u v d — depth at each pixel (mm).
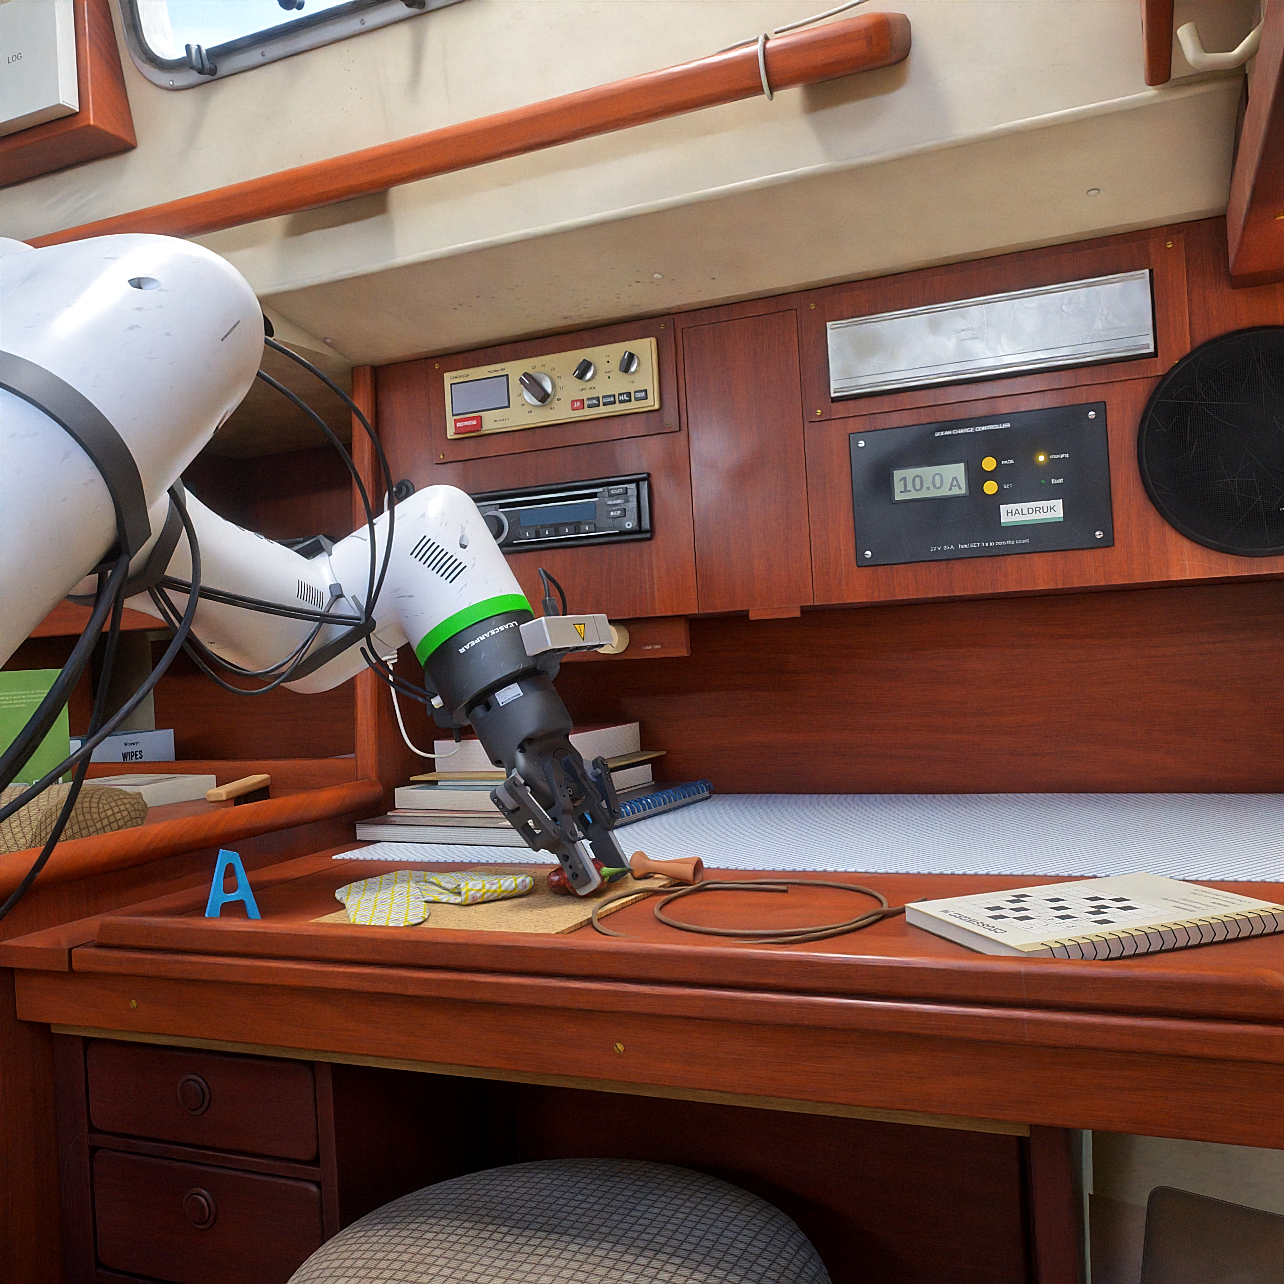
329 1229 844
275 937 808
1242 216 783
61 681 459
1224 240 1048
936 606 1425
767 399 1218
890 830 1177
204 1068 888
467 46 1082
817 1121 890
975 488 1133
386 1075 900
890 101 956
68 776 1569
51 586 460
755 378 1223
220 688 2040
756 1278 696
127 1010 876
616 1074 717
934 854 1038
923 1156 859
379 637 979
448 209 1124
